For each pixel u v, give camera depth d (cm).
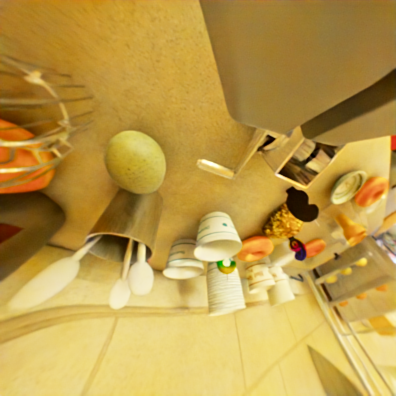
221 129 16.7
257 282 39.6
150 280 11.0
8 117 10.9
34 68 6.1
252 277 41.6
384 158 27.1
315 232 42.2
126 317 25.6
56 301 19.9
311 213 20.2
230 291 26.5
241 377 30.4
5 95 10.1
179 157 17.8
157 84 12.6
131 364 21.5
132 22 9.2
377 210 47.0
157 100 13.5
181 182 20.2
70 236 23.0
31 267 20.4
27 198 14.7
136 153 11.4
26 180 7.0
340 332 78.6
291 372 39.7
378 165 28.1
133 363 21.7
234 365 31.3
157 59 11.3
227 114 15.7
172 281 37.9
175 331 29.6
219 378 27.7
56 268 8.9
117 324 23.8
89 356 19.7
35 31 8.5
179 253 26.0
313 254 46.9
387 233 441.9
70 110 11.8
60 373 18.0
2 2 7.9
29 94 10.0
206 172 20.0
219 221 23.5
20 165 10.8
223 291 26.2
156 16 9.3
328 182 27.3
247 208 26.8
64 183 16.3
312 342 55.8
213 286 27.6
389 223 117.7
